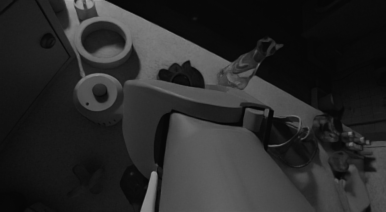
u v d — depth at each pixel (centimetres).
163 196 7.0
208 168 6.3
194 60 37.0
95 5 30.1
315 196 38.9
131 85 14.0
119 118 26.3
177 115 10.7
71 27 29.5
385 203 41.5
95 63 27.7
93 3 29.2
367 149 50.6
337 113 181.5
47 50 21.2
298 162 38.7
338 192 41.9
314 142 42.3
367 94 161.1
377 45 166.4
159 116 11.9
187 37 144.3
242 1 185.9
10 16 14.3
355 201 41.5
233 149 7.2
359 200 41.9
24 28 16.4
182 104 10.6
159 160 12.7
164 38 35.9
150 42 34.4
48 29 19.6
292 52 192.8
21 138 22.7
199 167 6.5
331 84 204.6
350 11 163.6
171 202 6.0
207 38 151.9
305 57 200.1
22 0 14.6
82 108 19.3
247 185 5.2
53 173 23.0
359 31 178.7
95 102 19.8
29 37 17.5
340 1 170.2
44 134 23.9
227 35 161.9
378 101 149.6
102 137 26.7
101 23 29.9
